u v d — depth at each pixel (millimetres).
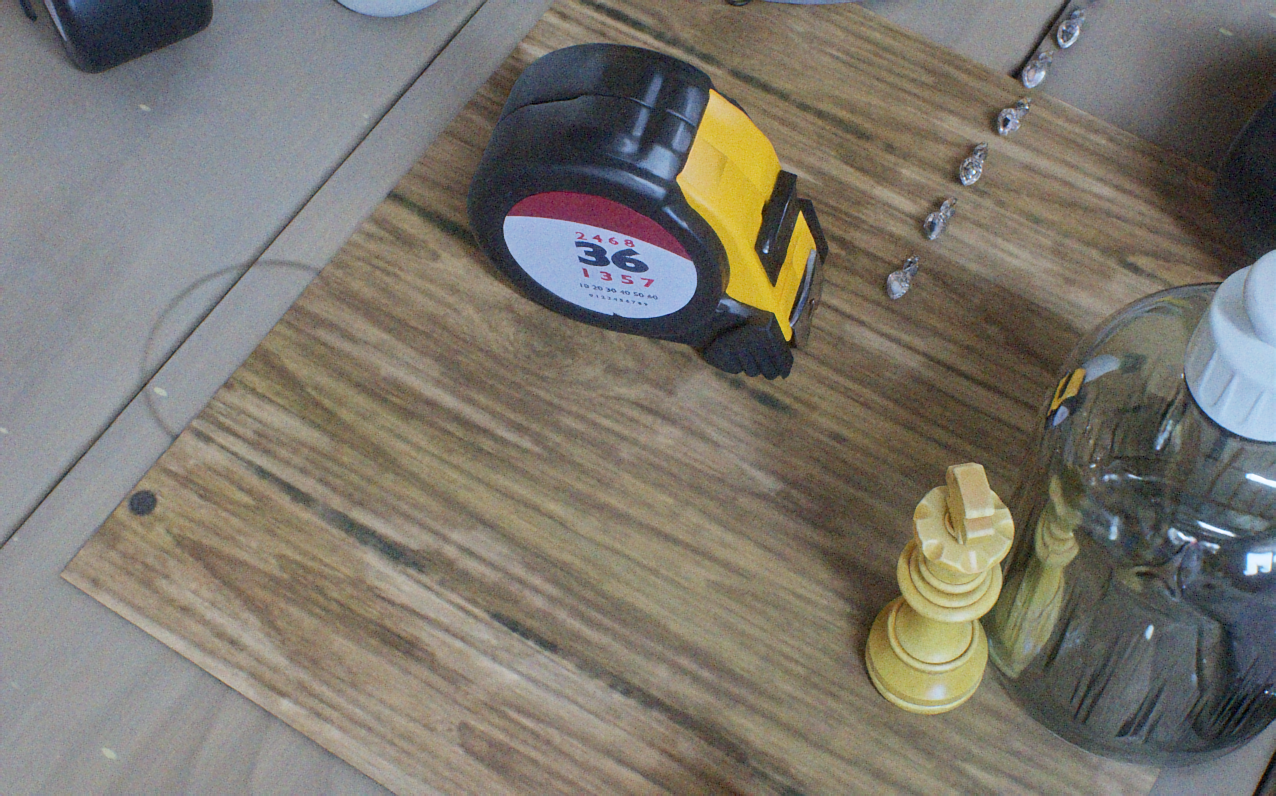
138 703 495
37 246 565
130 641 503
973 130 581
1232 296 383
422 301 553
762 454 527
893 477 523
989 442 528
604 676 496
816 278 541
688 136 485
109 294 557
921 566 443
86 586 510
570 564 511
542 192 495
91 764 487
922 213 566
